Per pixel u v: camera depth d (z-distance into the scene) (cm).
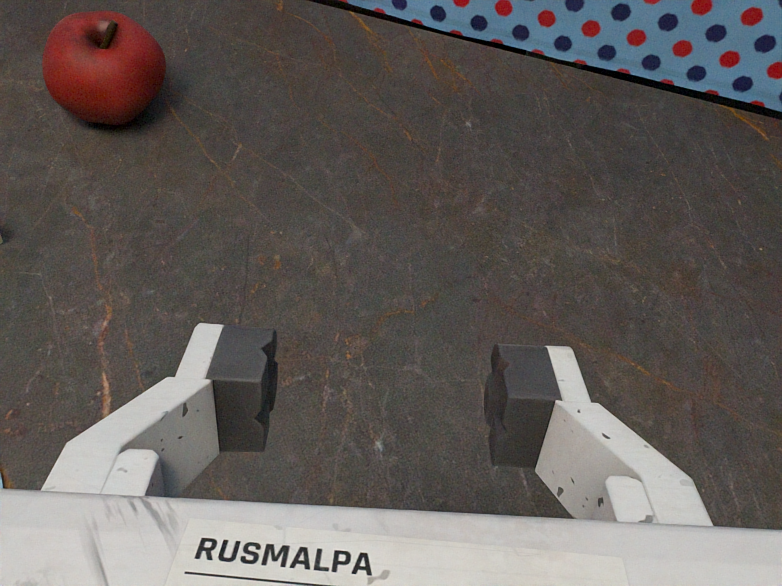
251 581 7.3
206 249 37.2
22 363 32.5
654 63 47.6
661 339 35.1
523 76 48.1
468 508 29.3
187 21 50.1
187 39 48.8
